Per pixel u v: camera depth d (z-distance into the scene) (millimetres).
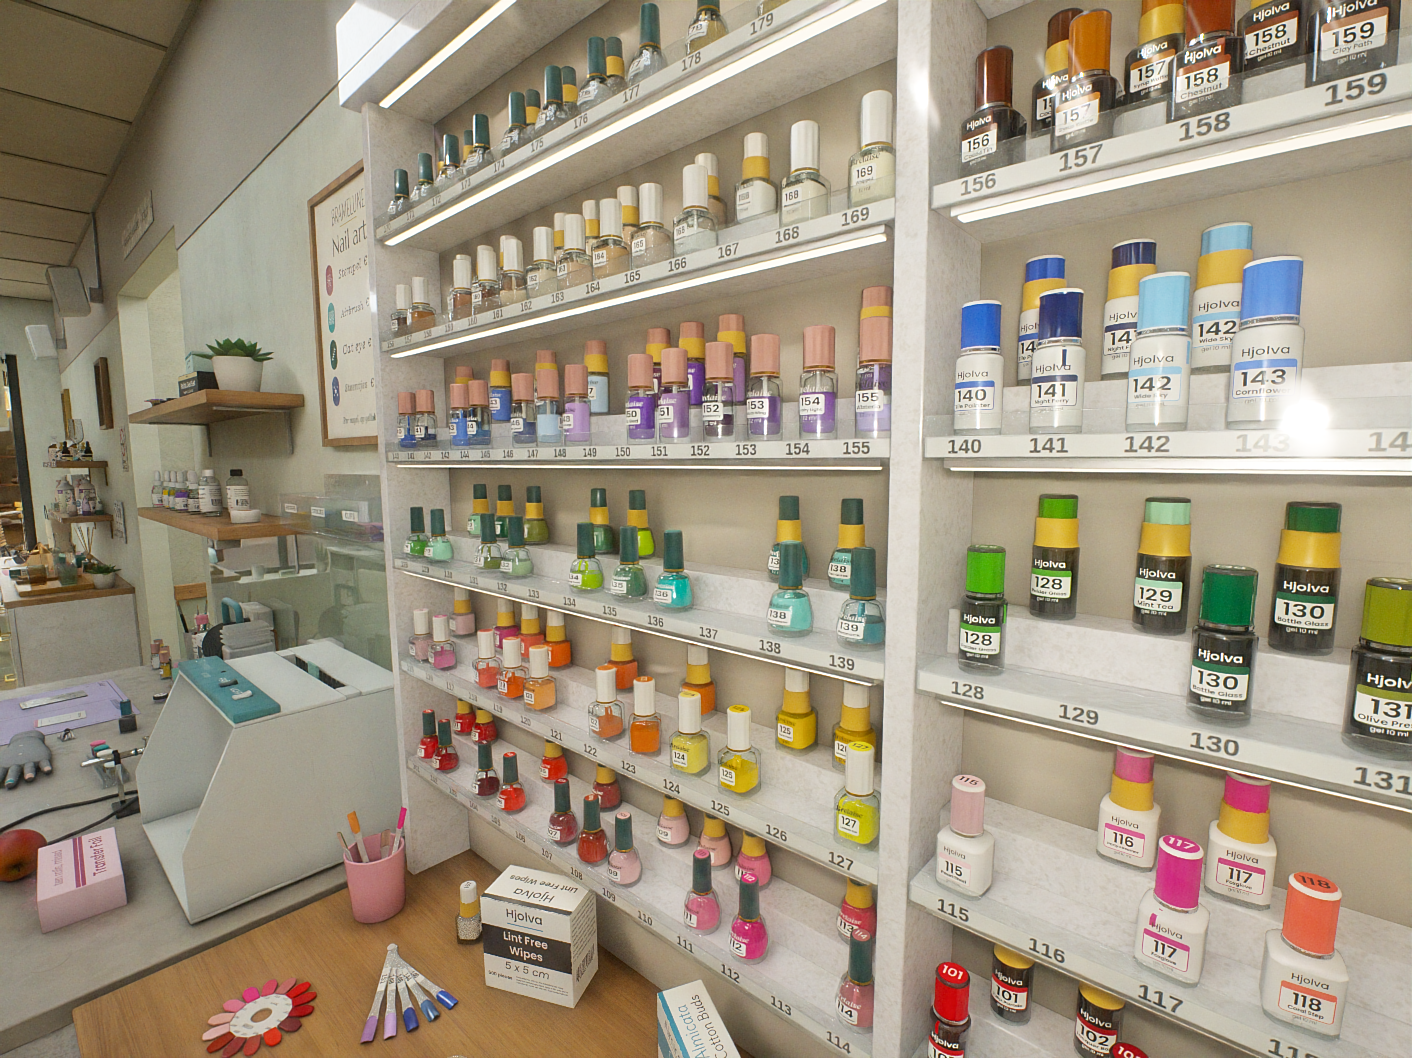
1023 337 393
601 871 657
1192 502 371
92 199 2814
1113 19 372
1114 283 361
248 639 1314
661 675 676
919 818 422
